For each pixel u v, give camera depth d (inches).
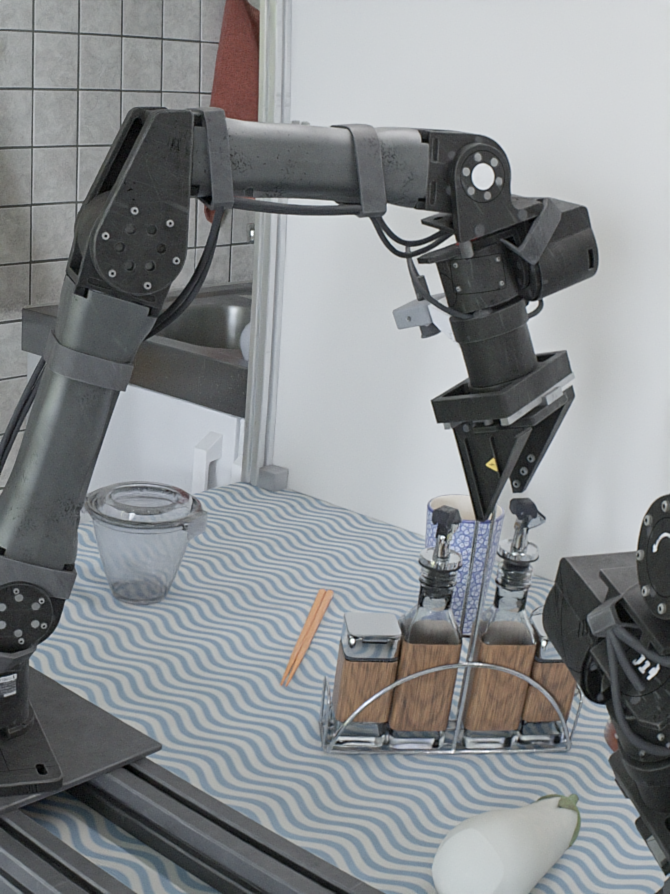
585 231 32.52
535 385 32.80
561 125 46.91
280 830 33.28
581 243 32.49
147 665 43.91
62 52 82.29
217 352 73.33
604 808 32.38
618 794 33.02
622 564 23.06
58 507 33.08
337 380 59.61
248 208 31.50
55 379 32.46
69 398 32.39
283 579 51.57
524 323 32.84
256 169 31.31
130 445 77.49
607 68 44.36
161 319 33.24
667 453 44.71
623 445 46.58
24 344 84.93
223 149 30.90
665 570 19.67
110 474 79.49
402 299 55.63
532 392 32.70
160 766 34.15
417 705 36.63
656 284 44.23
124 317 31.80
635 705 19.79
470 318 33.08
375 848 32.00
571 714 38.57
